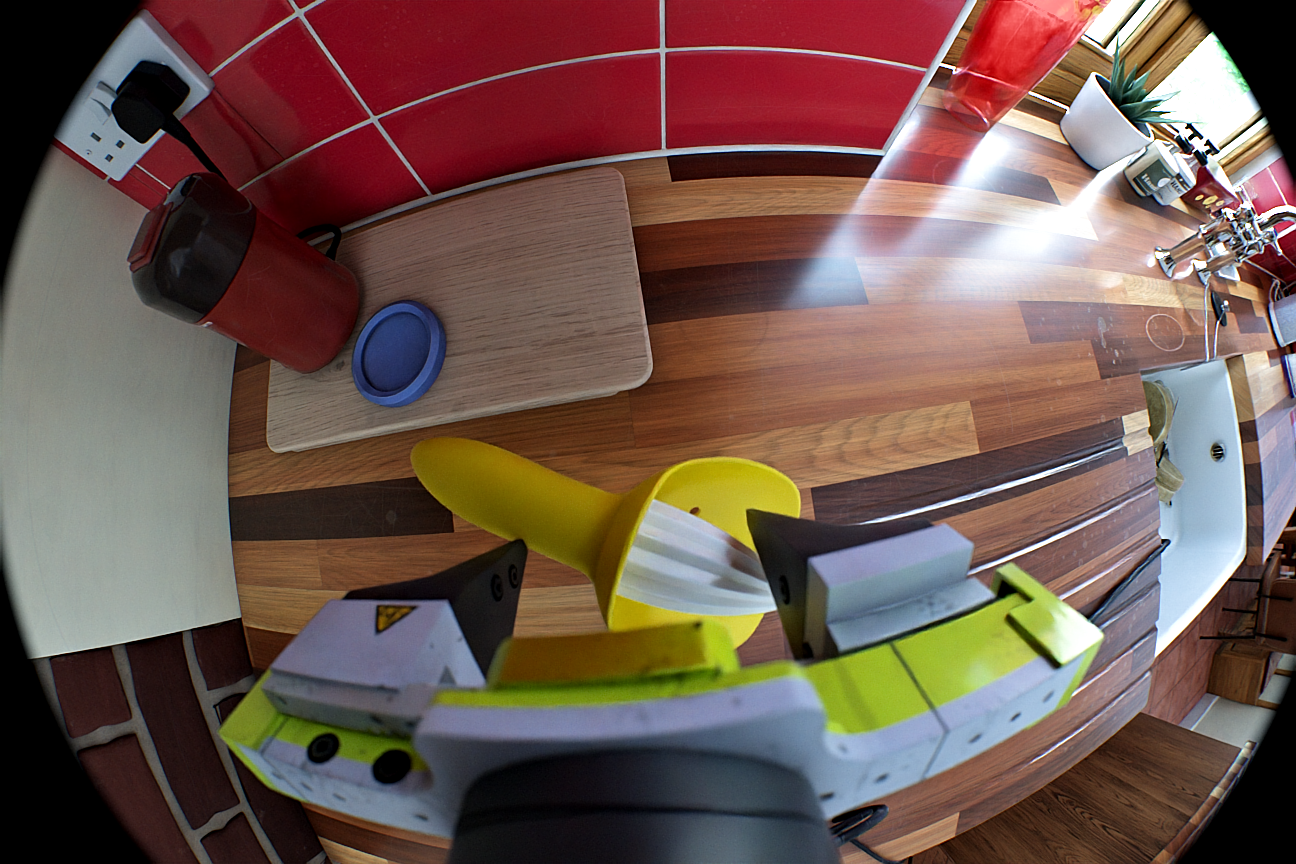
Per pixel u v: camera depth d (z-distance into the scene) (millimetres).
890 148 314
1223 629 924
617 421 275
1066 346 283
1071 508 260
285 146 190
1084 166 326
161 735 115
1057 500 262
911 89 232
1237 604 963
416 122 222
